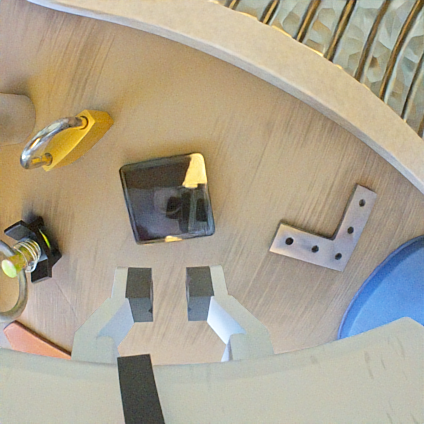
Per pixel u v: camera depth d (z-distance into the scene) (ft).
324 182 0.532
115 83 0.479
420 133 0.443
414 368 0.200
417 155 0.437
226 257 0.582
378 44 0.388
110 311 0.289
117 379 0.200
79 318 0.642
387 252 0.580
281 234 0.551
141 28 0.430
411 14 0.378
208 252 0.579
